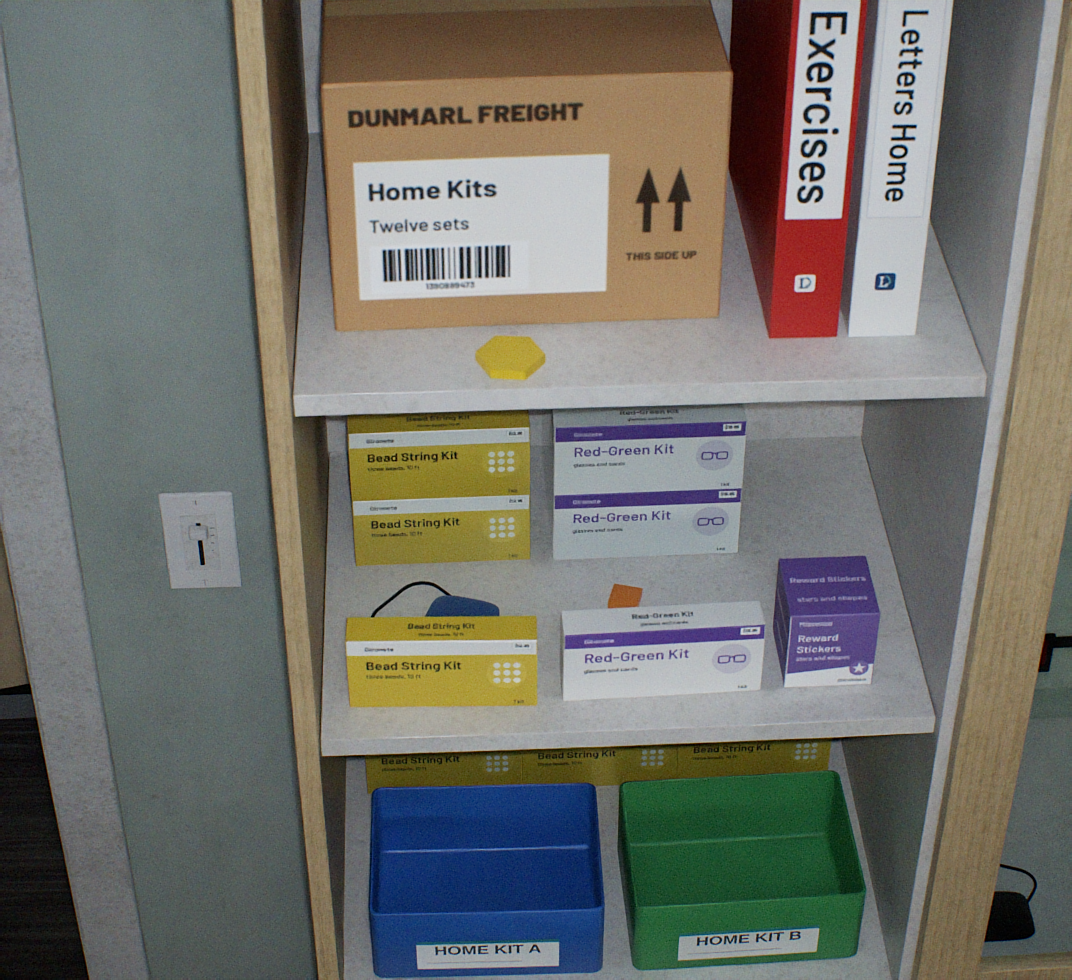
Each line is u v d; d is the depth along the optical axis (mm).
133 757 2312
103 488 2098
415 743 1782
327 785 1868
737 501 1923
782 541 1972
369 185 1559
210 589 2180
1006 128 1518
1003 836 1844
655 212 1590
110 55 1827
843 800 2063
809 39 1484
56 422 2033
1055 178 1461
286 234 1562
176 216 1925
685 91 1533
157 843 2392
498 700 1802
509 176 1564
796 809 2119
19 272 1930
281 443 1581
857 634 1794
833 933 2001
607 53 1548
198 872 2423
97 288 1964
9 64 1825
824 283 1603
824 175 1549
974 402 1643
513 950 1985
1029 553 1657
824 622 1784
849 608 1787
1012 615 1694
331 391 1575
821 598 1796
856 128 1570
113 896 2416
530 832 2114
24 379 1998
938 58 1498
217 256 1952
